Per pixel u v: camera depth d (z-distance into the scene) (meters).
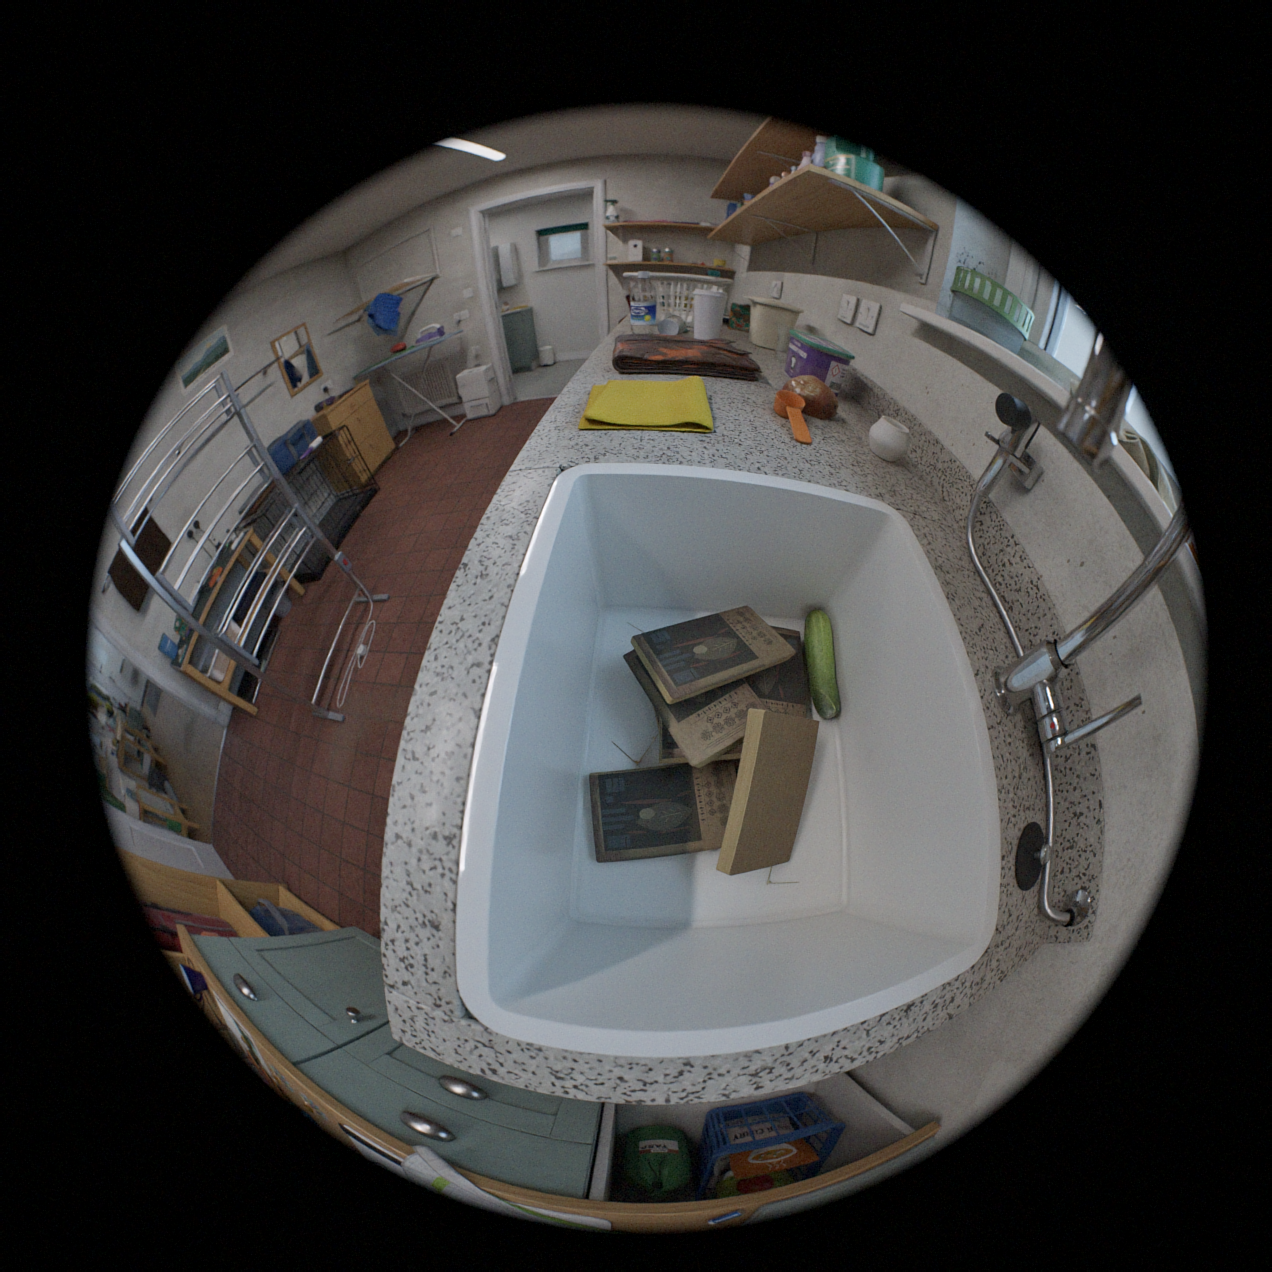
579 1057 0.110
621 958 0.232
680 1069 0.106
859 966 0.165
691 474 0.314
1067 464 0.115
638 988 0.176
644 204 0.753
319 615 1.340
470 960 0.134
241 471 0.807
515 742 0.209
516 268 1.772
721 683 0.376
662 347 0.477
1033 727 0.198
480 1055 0.101
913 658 0.290
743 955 0.234
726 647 0.407
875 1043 0.097
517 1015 0.120
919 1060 0.143
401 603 1.355
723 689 0.391
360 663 1.213
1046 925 0.097
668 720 0.381
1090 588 0.128
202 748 0.887
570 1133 0.151
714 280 0.598
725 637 0.419
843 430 0.419
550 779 0.287
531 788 0.238
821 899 0.340
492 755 0.191
